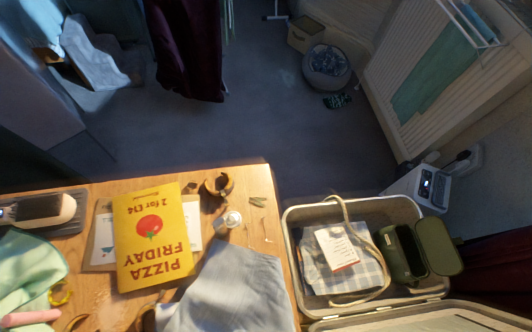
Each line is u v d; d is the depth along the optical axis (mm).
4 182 583
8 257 333
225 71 1593
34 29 1108
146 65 1610
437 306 493
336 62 1482
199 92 1276
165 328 285
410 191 850
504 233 464
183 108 1456
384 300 573
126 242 352
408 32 1011
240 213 379
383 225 695
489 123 828
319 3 1507
